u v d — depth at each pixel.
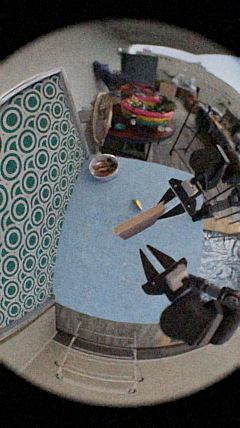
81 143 0.647
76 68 0.418
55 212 0.553
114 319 0.487
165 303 0.516
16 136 0.186
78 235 0.633
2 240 0.213
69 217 0.662
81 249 0.611
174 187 0.286
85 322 1.129
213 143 1.724
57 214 0.577
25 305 0.257
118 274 0.575
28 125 0.211
